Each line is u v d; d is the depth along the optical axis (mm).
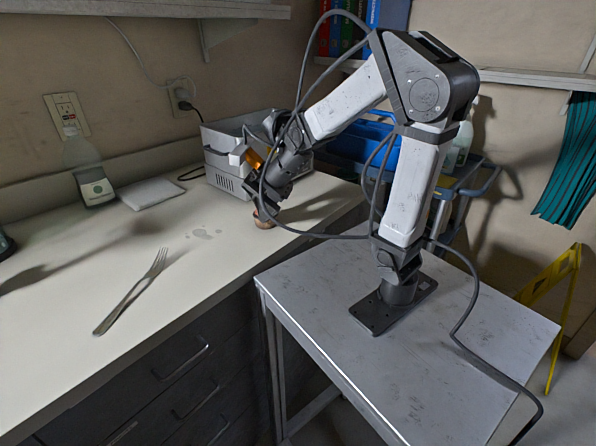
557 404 1269
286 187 693
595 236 1206
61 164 813
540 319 550
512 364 476
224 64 1071
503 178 1332
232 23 866
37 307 537
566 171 1114
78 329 499
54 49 721
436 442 385
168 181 943
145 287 580
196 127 1076
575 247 1167
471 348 499
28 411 393
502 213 1394
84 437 494
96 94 816
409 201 452
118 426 542
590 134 1028
